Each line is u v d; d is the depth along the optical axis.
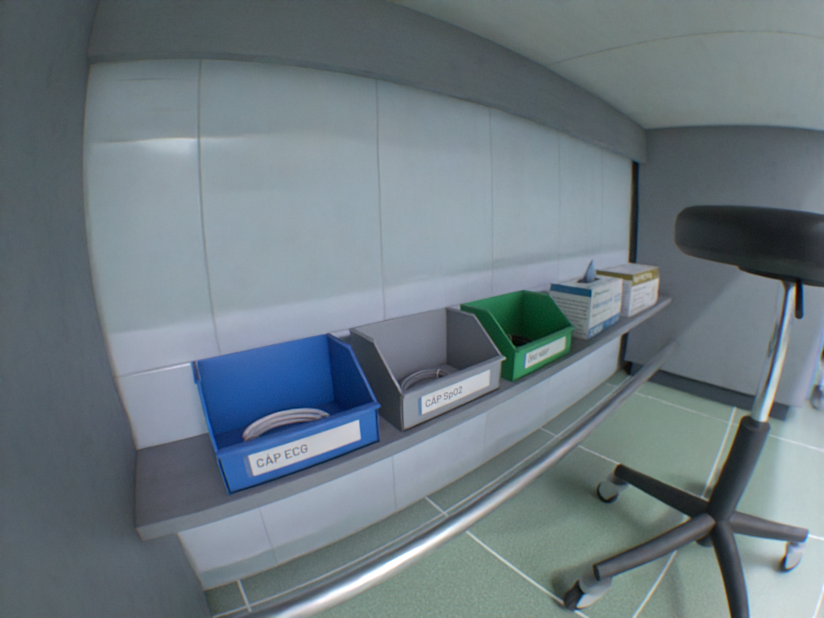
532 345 0.515
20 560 0.053
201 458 0.335
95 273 0.313
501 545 0.545
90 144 0.283
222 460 0.279
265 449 0.303
